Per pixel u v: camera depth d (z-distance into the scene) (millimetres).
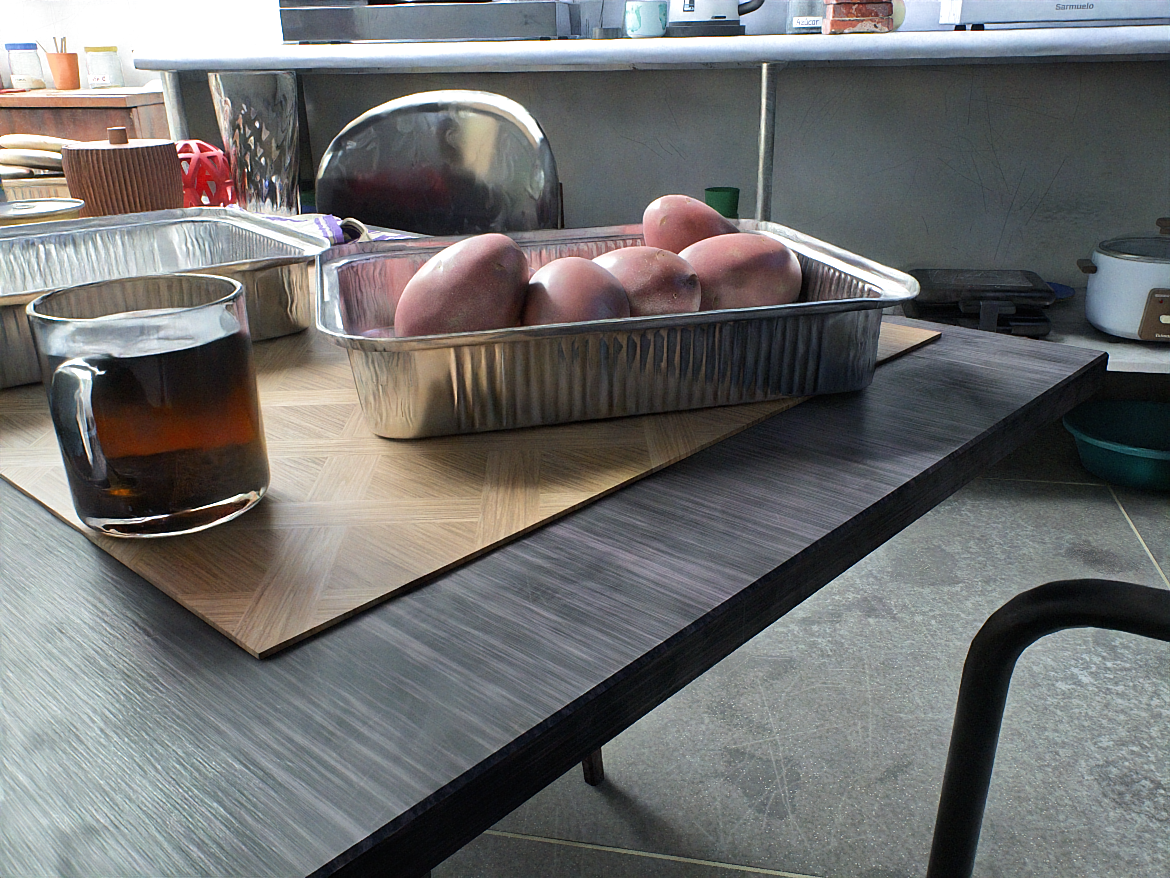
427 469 472
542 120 2566
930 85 2354
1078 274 2437
